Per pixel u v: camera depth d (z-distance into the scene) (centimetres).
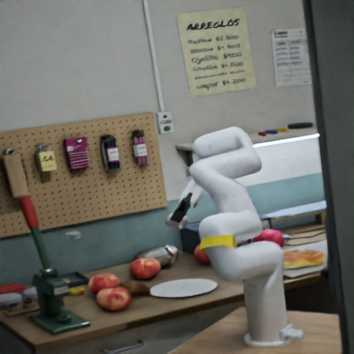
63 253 300.8
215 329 234.2
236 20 317.6
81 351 245.7
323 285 302.0
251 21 320.9
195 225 317.1
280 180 337.6
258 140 309.6
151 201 311.3
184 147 308.2
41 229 293.9
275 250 215.1
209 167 221.4
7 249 291.4
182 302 260.6
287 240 321.6
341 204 106.2
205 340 226.5
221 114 321.1
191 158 316.6
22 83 285.1
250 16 320.4
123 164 304.1
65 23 288.7
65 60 290.6
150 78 305.8
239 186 217.0
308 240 320.5
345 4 96.6
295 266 280.3
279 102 331.9
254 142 309.0
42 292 251.9
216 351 218.1
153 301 264.2
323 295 303.6
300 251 286.7
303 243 315.1
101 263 308.0
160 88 306.8
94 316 255.1
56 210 295.3
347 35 97.6
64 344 239.7
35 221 248.9
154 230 315.7
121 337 250.9
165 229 317.7
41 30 285.3
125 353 252.2
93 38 293.9
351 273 108.0
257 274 213.3
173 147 314.1
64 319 246.0
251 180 331.5
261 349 216.6
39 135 288.5
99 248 306.8
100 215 303.0
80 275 296.7
